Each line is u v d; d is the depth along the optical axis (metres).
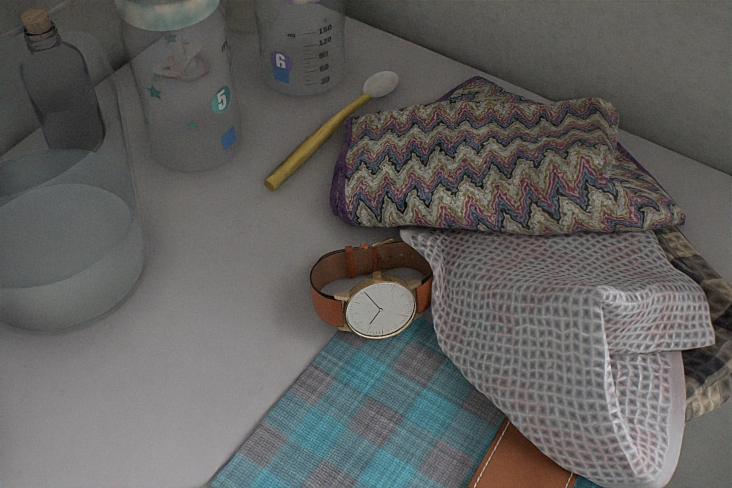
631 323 0.414
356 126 0.557
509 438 0.420
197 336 0.469
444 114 0.544
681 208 0.532
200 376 0.452
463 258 0.471
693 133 0.585
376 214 0.499
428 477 0.414
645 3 0.541
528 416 0.409
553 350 0.402
